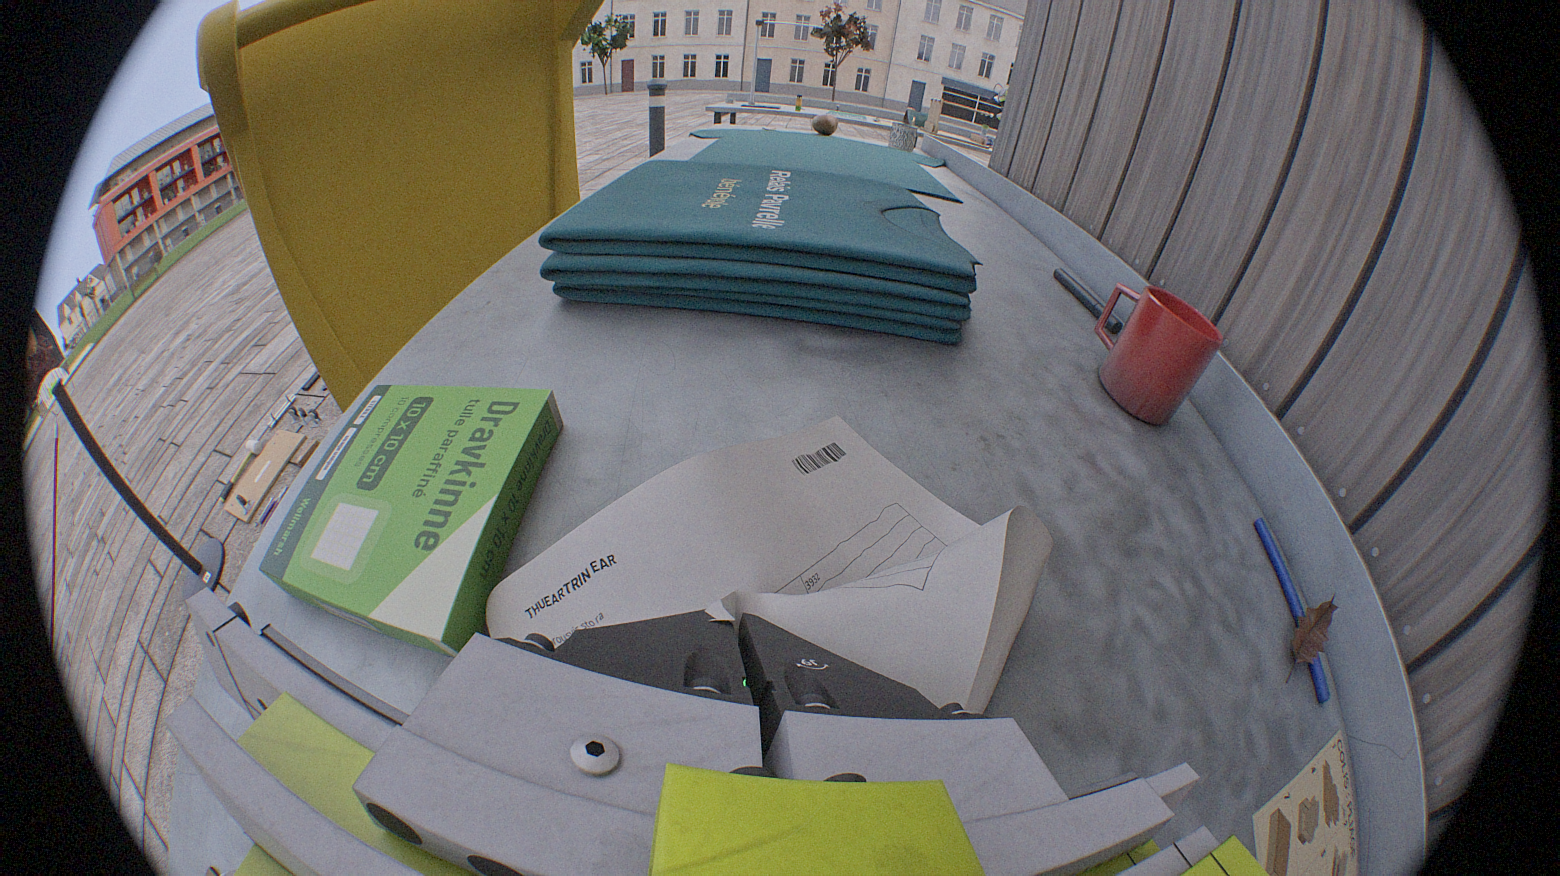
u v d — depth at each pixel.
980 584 0.106
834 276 0.287
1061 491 0.226
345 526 0.132
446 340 0.272
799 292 0.295
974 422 0.260
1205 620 0.165
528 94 0.682
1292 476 0.202
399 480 0.154
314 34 0.222
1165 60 0.279
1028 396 0.288
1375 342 0.121
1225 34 0.174
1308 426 0.195
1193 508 0.226
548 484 0.195
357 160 0.456
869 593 0.117
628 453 0.215
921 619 0.106
